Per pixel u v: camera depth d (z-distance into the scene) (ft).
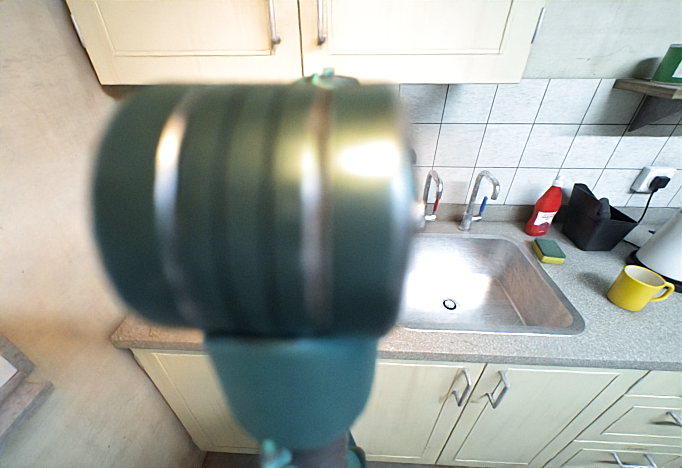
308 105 0.286
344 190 0.253
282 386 0.390
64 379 2.004
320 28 1.770
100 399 2.303
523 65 1.940
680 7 2.479
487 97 2.926
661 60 2.699
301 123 0.272
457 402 2.553
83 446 2.162
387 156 0.256
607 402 2.612
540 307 2.832
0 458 1.640
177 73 2.074
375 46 1.922
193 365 2.611
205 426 3.352
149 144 0.269
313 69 2.016
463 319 3.092
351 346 0.398
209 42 1.956
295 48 1.951
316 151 0.267
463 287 3.485
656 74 2.519
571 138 3.110
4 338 1.593
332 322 0.308
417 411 2.888
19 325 1.721
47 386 1.642
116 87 2.395
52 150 1.891
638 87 2.561
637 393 2.504
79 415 2.124
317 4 1.712
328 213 0.255
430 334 2.311
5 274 1.645
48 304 1.886
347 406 0.476
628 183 3.363
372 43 1.913
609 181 3.361
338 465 0.754
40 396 1.605
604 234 3.001
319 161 0.280
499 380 2.498
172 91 0.309
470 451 3.374
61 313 1.973
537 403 2.684
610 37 2.621
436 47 1.908
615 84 2.785
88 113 2.144
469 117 3.042
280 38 1.916
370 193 0.252
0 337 1.574
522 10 1.778
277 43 1.940
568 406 2.686
